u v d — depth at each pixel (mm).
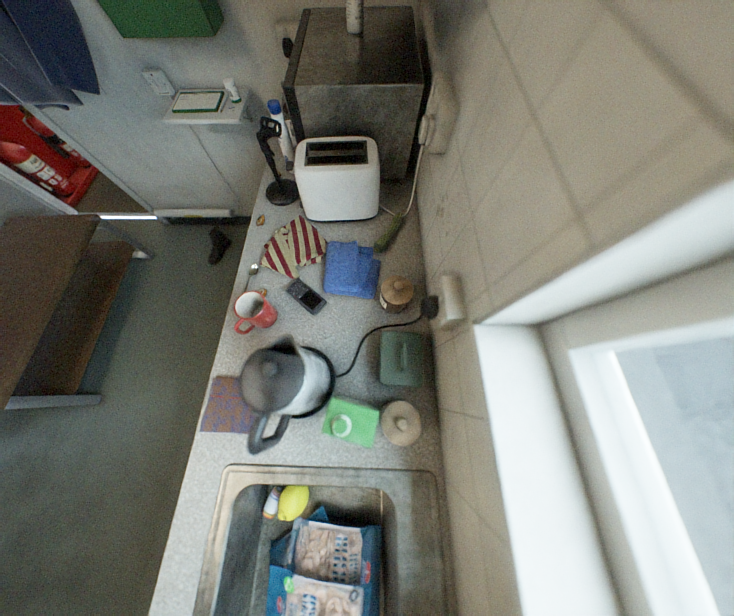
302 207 750
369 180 622
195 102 1000
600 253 180
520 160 270
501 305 308
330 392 548
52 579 1112
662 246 165
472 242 386
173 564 450
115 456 1305
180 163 1425
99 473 1275
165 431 1349
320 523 558
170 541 463
